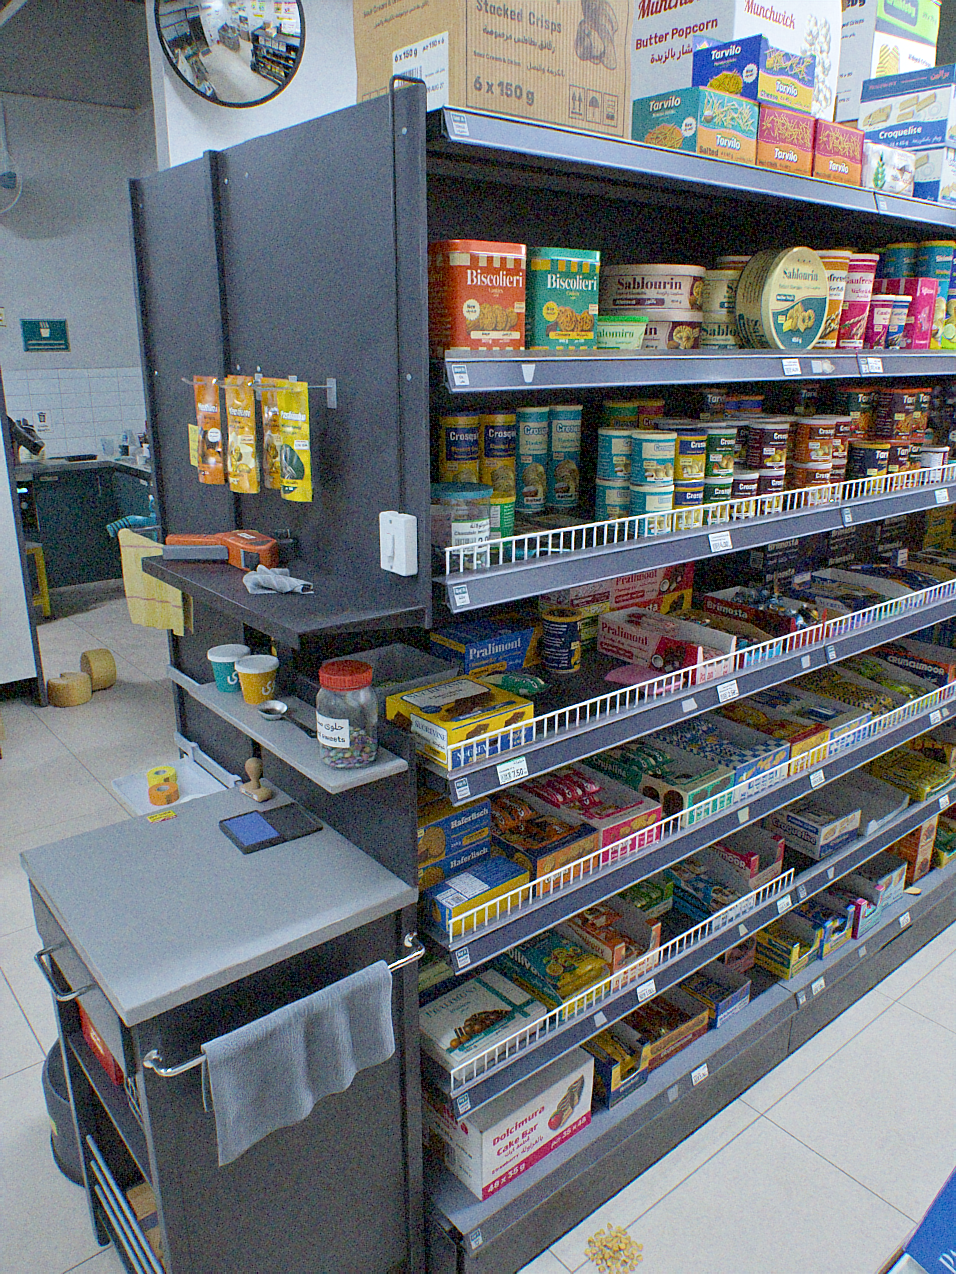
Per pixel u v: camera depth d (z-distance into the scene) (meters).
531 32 1.200
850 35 2.023
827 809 2.427
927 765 2.654
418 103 1.105
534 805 1.808
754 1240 1.810
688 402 2.188
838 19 1.798
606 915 1.925
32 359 6.240
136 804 1.919
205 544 1.526
